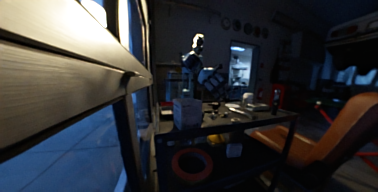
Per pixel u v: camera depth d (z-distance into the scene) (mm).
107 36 161
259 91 3247
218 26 2493
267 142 883
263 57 3116
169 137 327
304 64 3832
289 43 3293
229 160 632
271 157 642
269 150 691
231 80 6026
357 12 3138
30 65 53
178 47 2354
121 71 233
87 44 111
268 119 449
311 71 4097
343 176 917
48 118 65
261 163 596
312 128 2129
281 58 3259
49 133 67
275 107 536
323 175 496
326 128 2096
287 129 1060
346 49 1821
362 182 841
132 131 298
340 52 2098
